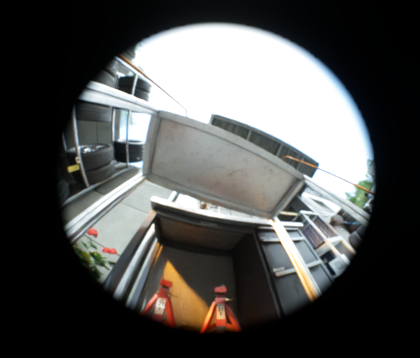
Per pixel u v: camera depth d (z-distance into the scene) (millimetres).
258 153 408
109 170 966
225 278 571
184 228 622
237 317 310
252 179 506
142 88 996
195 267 608
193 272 567
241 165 472
